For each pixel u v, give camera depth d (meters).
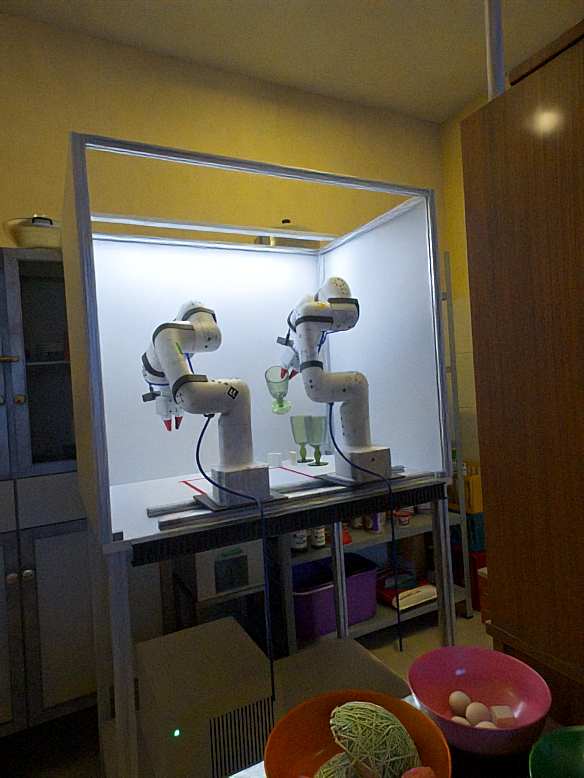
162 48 2.232
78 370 1.202
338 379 1.290
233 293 1.771
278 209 2.527
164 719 1.145
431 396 1.431
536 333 0.612
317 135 2.644
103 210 2.140
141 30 2.116
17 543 1.586
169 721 1.150
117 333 1.589
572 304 0.569
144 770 1.305
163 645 1.457
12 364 1.581
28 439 1.596
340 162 2.707
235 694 1.223
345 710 0.482
